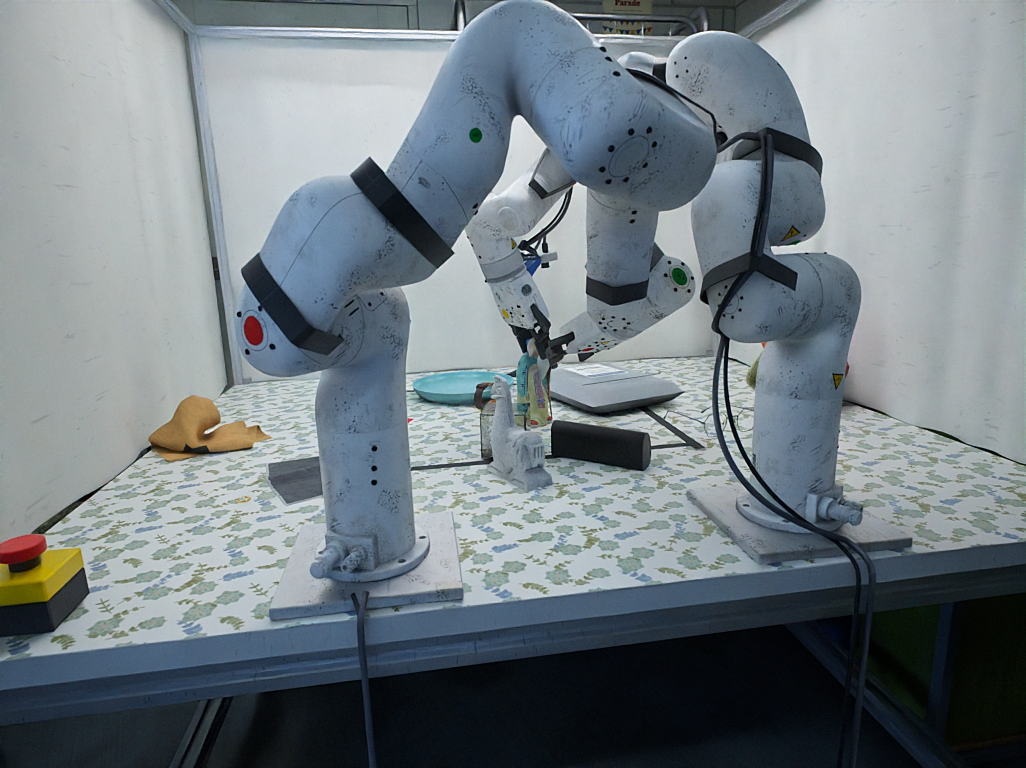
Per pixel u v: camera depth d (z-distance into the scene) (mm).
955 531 734
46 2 892
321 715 1503
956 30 1009
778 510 621
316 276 489
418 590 617
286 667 616
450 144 490
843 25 1277
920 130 1086
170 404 1258
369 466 625
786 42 1465
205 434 1171
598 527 770
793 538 701
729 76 698
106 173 1048
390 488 642
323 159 1592
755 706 1492
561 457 1023
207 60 1502
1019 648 1245
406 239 514
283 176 1579
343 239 473
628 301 752
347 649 612
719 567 669
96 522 826
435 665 631
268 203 1592
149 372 1149
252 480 961
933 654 1244
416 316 1711
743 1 2495
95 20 1035
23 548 586
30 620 581
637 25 2501
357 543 637
